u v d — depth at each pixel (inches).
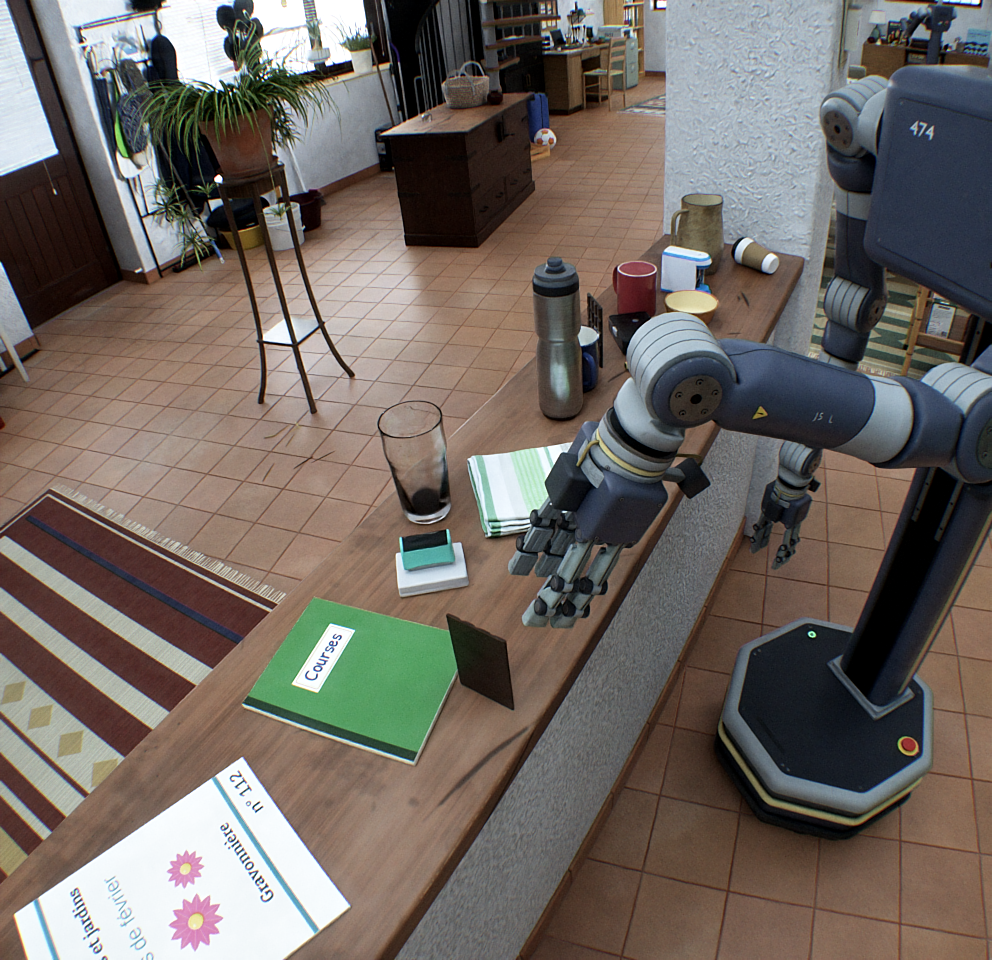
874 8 314.07
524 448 42.58
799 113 55.54
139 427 122.75
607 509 20.14
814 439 19.96
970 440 20.52
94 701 75.06
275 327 120.97
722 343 19.59
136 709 74.04
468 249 175.71
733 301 56.18
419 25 232.94
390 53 252.53
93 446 119.33
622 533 20.99
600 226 182.24
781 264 61.80
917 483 44.71
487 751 27.04
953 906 49.68
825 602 78.25
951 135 26.49
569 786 45.08
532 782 37.00
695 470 22.28
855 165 34.37
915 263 31.13
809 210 60.35
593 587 22.63
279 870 23.32
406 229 179.42
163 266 185.46
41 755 69.21
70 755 69.23
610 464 20.15
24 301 164.97
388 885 22.93
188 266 189.18
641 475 20.16
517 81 281.86
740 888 54.35
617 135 269.54
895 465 20.92
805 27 50.82
